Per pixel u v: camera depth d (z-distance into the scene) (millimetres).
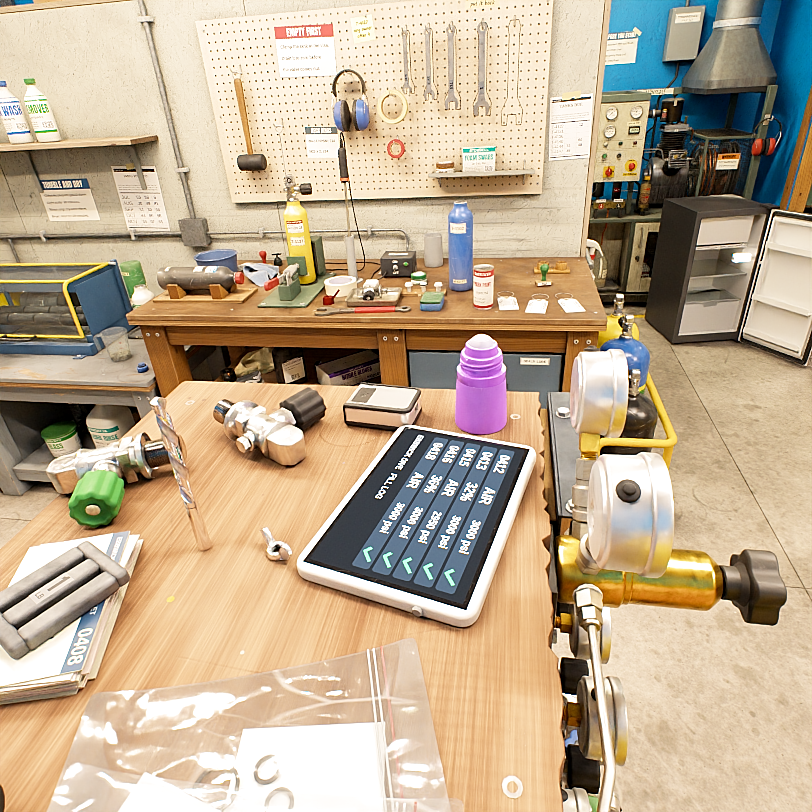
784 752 1386
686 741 1422
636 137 3472
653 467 291
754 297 3179
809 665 1580
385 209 2185
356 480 491
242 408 540
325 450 535
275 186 2189
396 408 544
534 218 2105
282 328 1837
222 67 2008
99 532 452
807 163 3280
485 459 487
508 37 1815
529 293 1818
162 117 2157
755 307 3243
